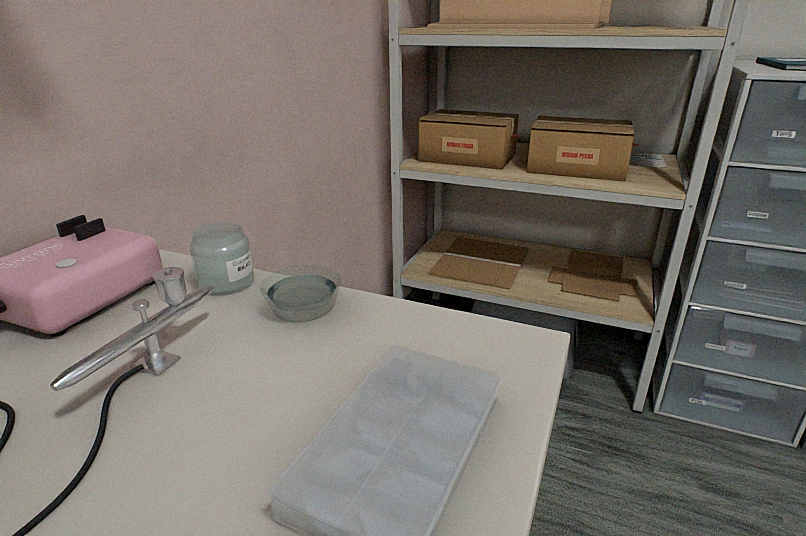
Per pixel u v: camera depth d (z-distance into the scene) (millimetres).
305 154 1080
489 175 1311
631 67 1444
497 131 1310
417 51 1548
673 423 1392
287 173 1032
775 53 1308
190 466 310
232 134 866
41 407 358
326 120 1135
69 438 331
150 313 471
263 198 973
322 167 1152
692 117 1405
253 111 905
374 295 500
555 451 1305
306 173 1096
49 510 280
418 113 1640
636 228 1621
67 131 606
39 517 275
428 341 429
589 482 1218
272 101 950
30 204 581
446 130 1361
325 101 1118
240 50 850
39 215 592
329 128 1152
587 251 1692
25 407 358
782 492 1190
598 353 1682
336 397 366
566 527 1111
